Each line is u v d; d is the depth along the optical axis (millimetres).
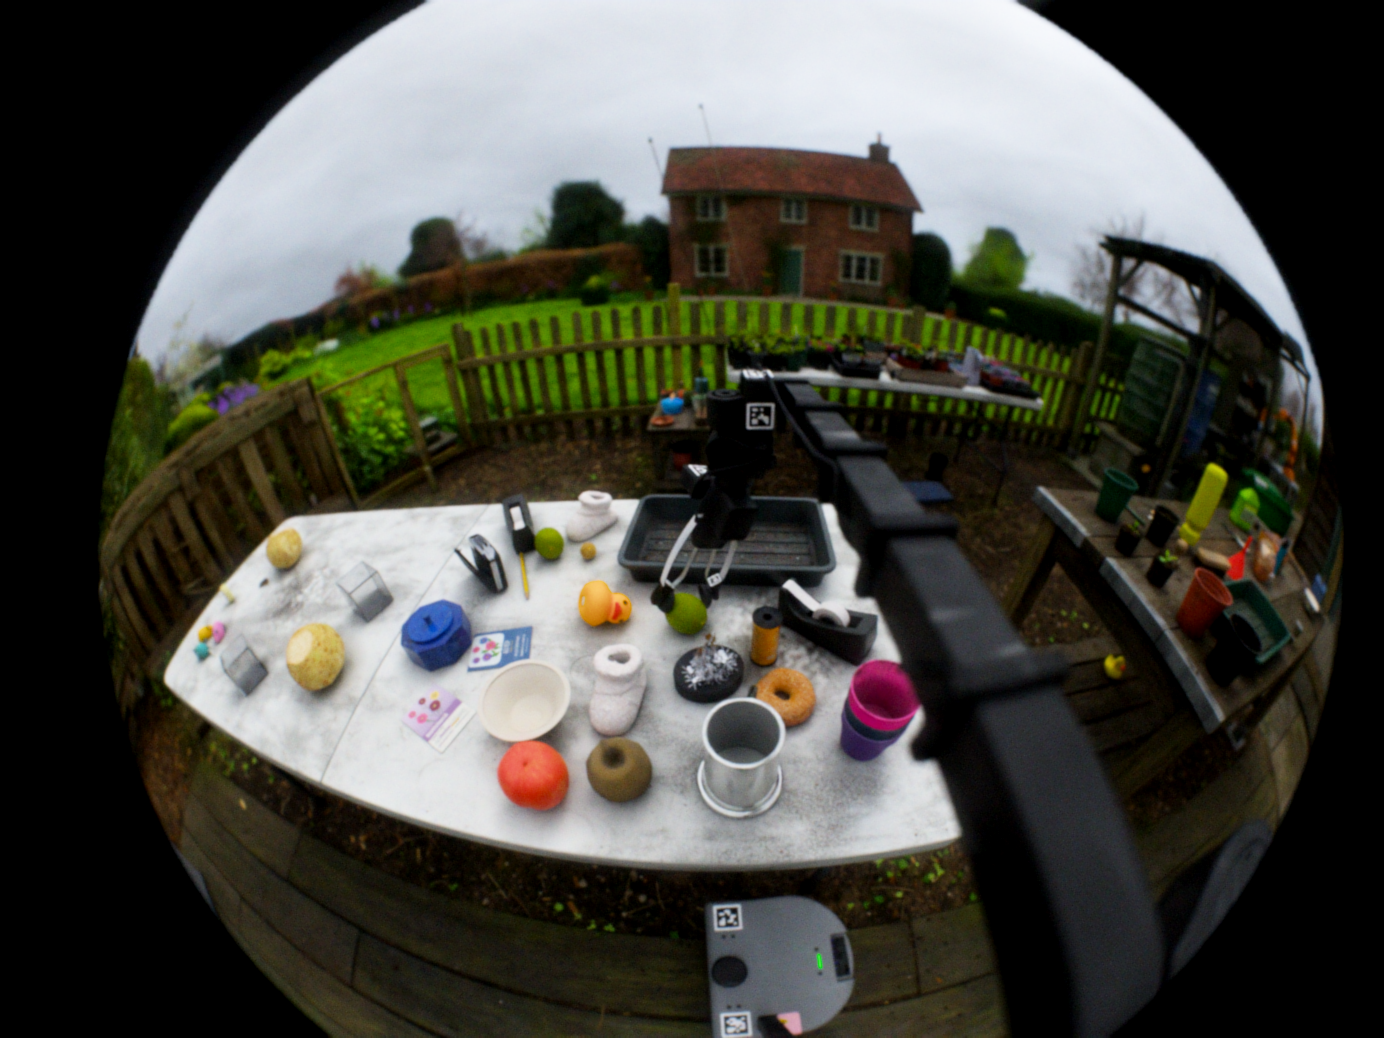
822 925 702
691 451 2369
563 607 708
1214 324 1982
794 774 475
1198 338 1393
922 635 175
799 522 903
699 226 13820
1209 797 736
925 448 3101
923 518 217
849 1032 557
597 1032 560
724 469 489
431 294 14460
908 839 395
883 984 653
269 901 511
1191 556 709
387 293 14875
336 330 14089
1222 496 2886
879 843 396
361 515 981
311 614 660
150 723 685
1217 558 622
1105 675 1054
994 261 23252
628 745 442
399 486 2591
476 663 600
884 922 797
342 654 548
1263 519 1362
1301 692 700
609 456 2943
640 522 845
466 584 752
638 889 897
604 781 409
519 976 654
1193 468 2414
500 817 414
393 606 695
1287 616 459
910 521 215
